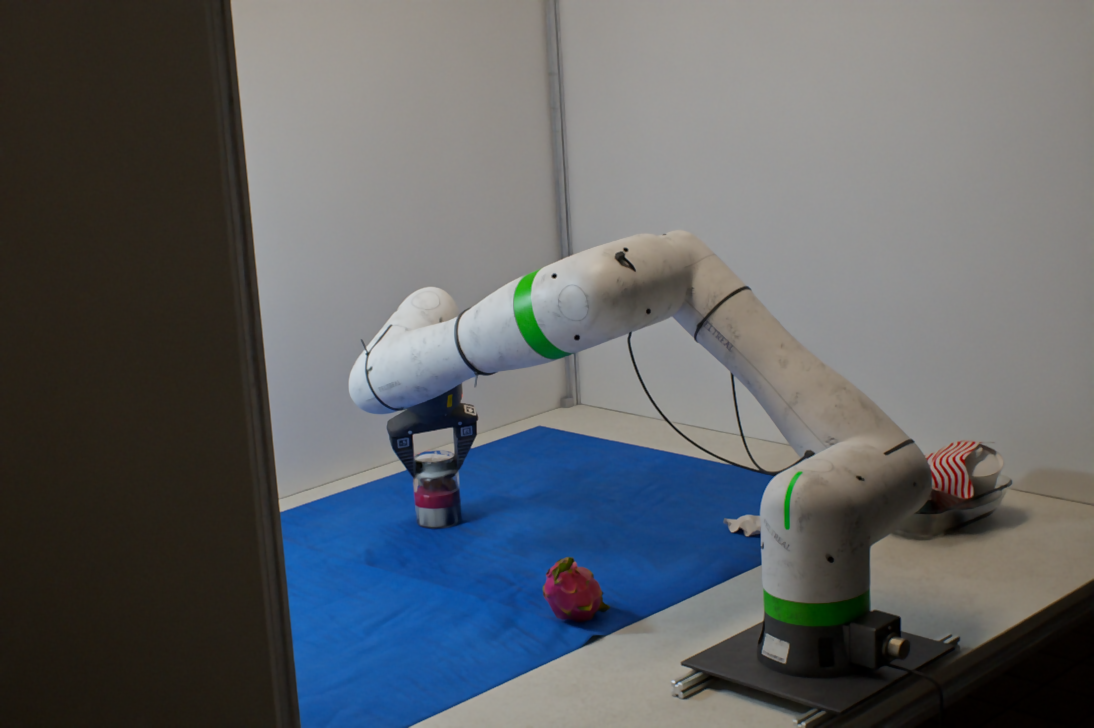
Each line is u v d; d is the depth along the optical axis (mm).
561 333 2445
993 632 2473
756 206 3298
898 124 3052
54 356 1723
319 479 3283
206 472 1583
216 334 1528
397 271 3351
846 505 2270
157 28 1495
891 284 3130
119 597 1733
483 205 3483
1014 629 2493
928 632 2486
